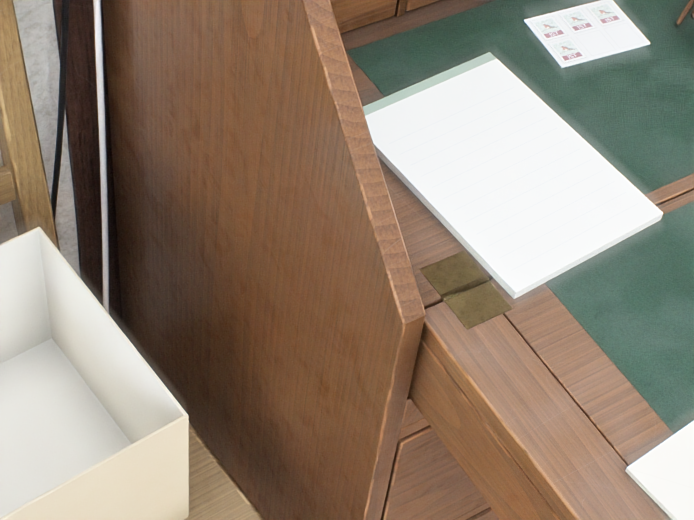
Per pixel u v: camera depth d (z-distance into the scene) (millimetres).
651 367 949
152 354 1568
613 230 1019
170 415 1097
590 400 926
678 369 950
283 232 1070
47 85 1319
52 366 1277
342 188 942
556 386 931
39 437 1226
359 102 913
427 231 1012
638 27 1191
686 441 906
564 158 1064
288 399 1204
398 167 1041
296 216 1034
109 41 1284
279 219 1067
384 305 951
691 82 1149
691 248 1026
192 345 1409
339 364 1067
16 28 1145
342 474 1152
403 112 1081
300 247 1050
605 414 920
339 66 905
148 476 1093
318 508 1241
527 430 906
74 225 1488
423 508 1200
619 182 1053
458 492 1219
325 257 1013
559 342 956
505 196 1032
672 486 882
